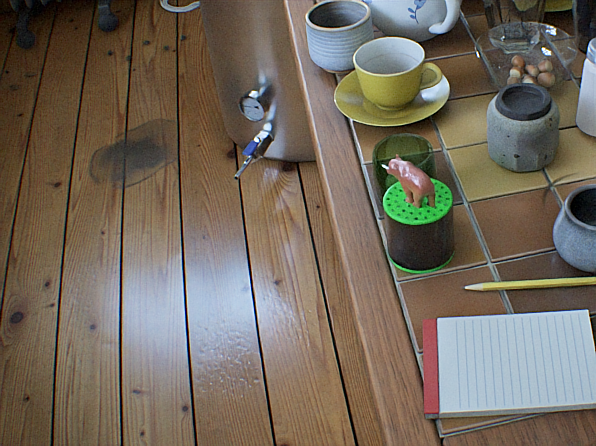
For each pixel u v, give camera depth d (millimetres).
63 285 1537
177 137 1852
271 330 1440
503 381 771
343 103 1089
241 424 1299
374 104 1100
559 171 994
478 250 909
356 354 1394
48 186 1754
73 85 2037
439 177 998
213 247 1594
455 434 744
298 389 1346
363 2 1160
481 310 848
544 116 965
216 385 1357
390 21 1166
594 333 816
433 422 754
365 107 1096
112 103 1966
